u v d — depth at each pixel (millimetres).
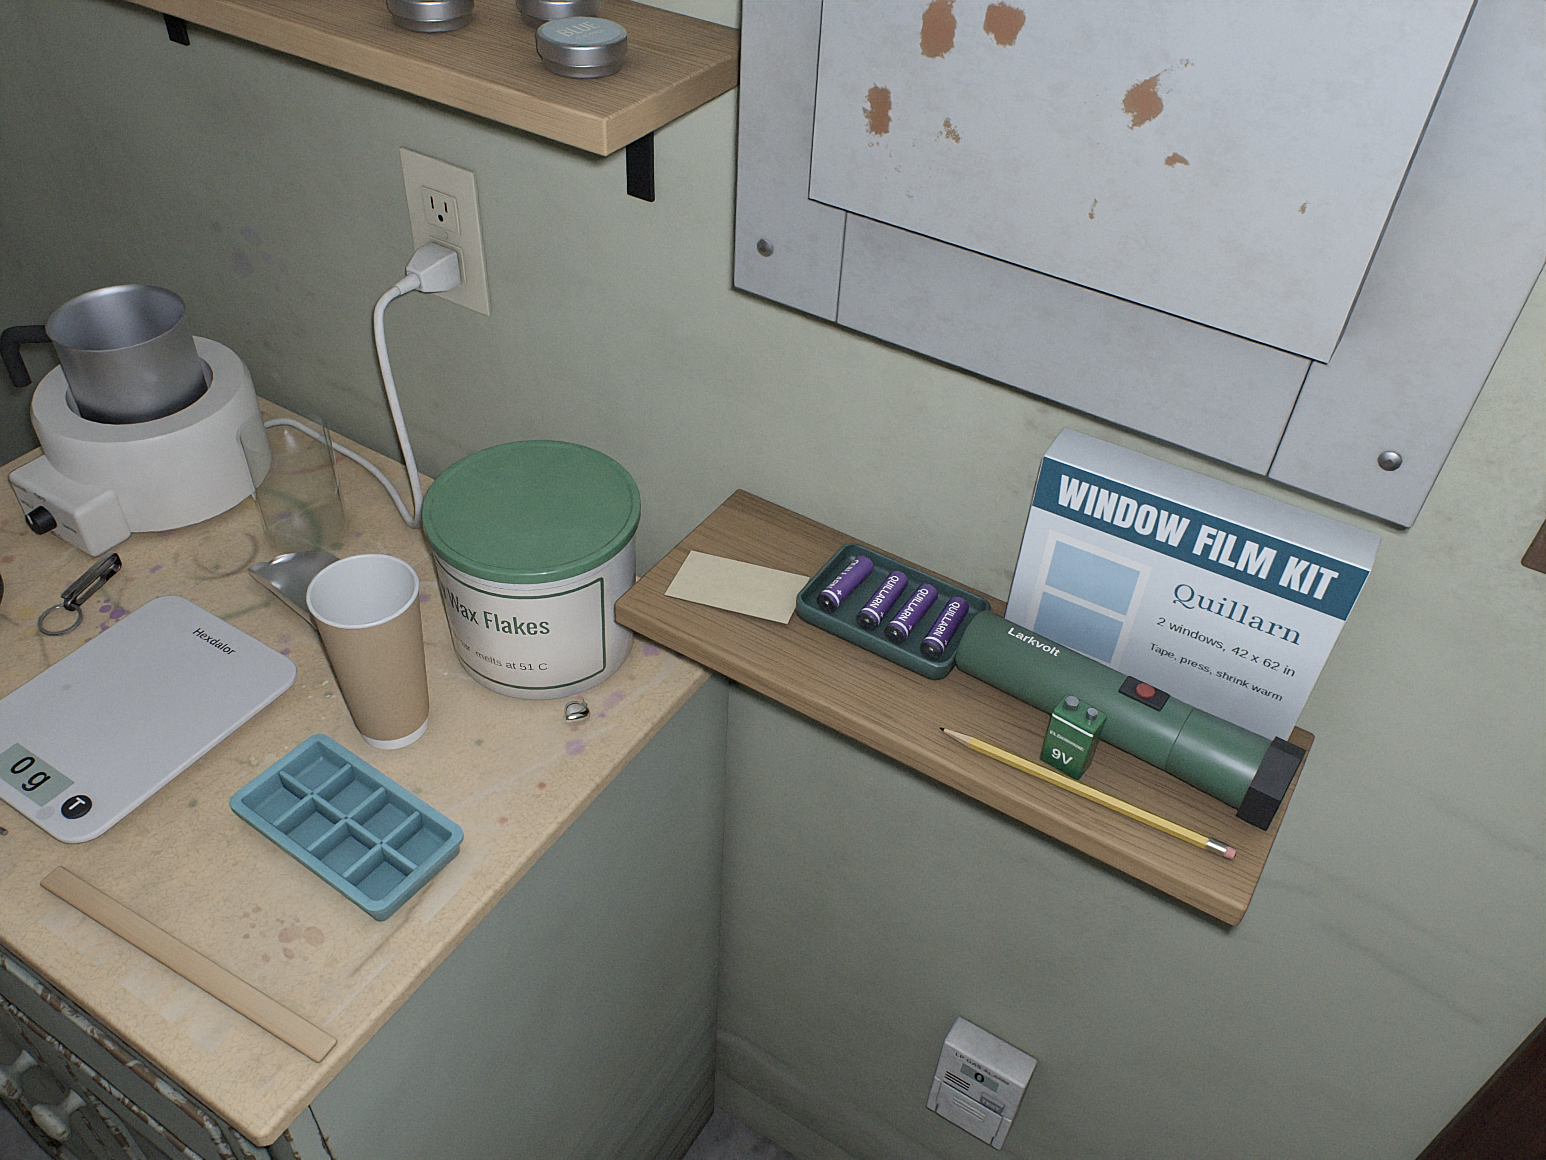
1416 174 474
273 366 1160
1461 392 510
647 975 1147
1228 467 692
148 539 1019
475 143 861
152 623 924
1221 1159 1060
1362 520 667
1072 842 708
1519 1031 807
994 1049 1127
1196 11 461
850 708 757
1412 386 519
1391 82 440
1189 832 692
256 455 1056
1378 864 792
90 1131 1048
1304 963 877
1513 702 679
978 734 747
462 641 896
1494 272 478
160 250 1152
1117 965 989
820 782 1065
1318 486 567
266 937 758
